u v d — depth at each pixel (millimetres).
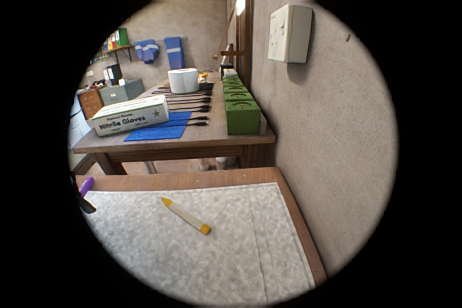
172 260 191
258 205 271
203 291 159
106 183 315
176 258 194
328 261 179
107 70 1943
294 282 165
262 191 297
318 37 182
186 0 1859
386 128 105
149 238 216
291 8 174
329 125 184
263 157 529
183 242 214
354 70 134
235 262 192
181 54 2245
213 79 1076
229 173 346
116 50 2127
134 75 2419
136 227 230
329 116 183
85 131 521
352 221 145
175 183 322
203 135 380
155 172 934
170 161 1637
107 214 245
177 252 201
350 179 152
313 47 198
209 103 599
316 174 219
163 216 251
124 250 194
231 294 157
